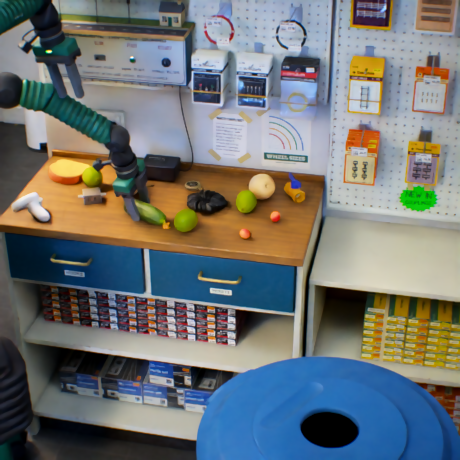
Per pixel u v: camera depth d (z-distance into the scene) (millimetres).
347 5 2583
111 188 2859
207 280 2590
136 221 2692
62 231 2650
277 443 2033
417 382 2838
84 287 2759
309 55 2680
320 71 2698
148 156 2924
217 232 2641
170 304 2859
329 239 2837
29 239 2693
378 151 2769
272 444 2031
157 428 2999
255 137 2878
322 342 2900
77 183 2887
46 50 2292
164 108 2893
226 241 2600
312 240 2739
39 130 4867
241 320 2939
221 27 2694
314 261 2735
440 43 2607
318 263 2726
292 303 2612
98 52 2746
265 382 2221
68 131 3007
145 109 2909
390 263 2725
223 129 2885
